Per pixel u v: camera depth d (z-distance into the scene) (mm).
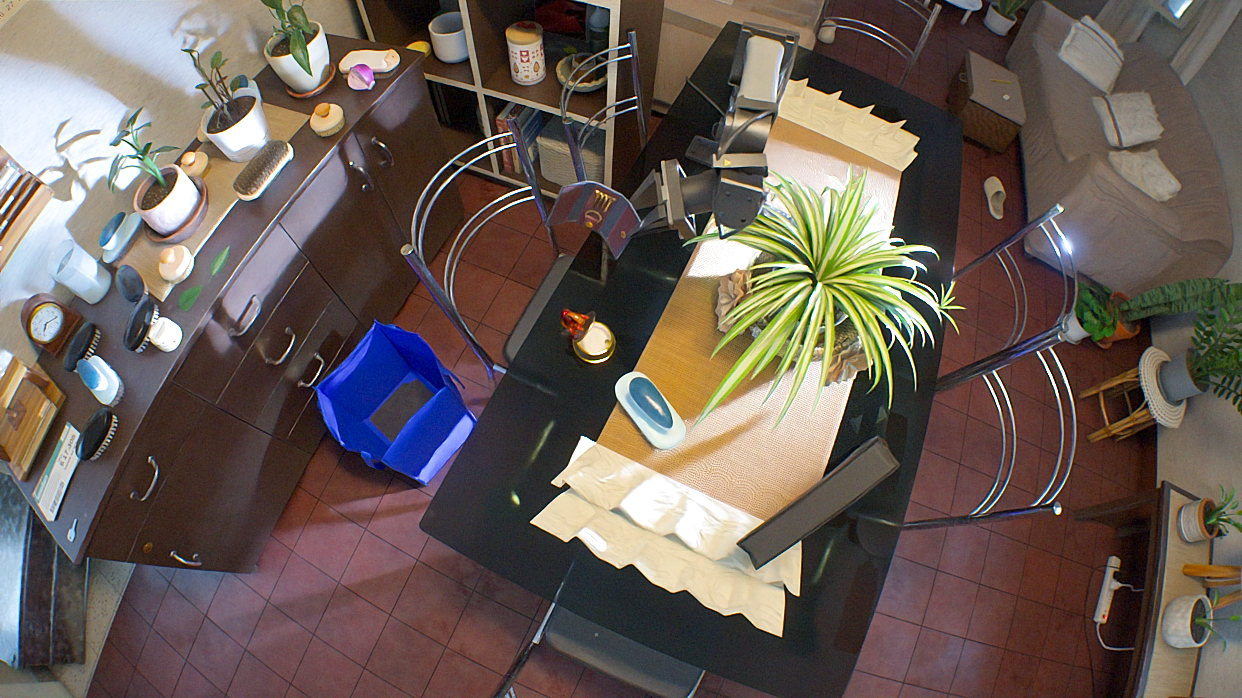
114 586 1323
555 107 1569
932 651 1392
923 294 848
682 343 1015
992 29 2975
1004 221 2172
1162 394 1358
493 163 1951
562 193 796
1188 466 1369
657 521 868
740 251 1110
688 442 934
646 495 878
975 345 1878
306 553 1473
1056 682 1298
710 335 1024
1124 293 1805
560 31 2517
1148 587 1057
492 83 1615
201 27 1055
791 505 729
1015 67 2437
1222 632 884
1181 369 1269
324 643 1356
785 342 910
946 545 1547
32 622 979
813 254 909
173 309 951
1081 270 1872
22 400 785
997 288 2001
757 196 645
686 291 1064
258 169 1051
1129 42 2216
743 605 784
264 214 1061
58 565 1178
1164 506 1119
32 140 725
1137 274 1673
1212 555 1029
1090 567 1481
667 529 851
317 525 1515
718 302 1022
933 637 1412
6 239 672
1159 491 1175
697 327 1031
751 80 707
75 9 688
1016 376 1825
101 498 763
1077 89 2067
